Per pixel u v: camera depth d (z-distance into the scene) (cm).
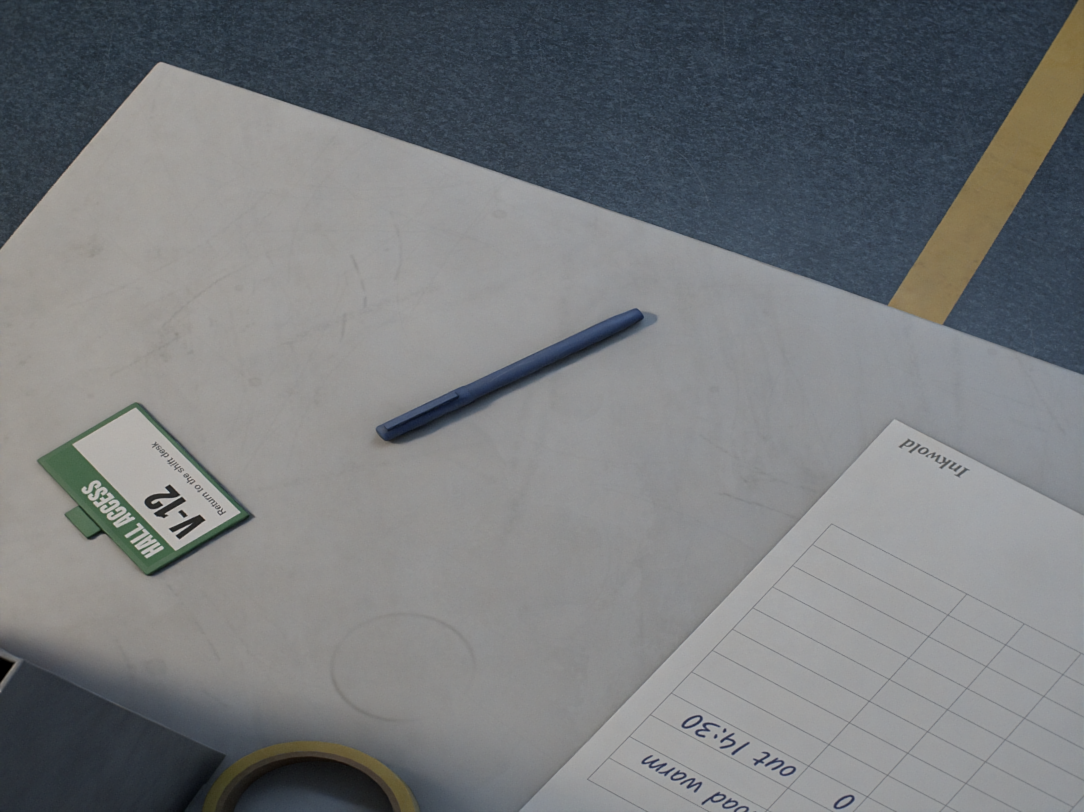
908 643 94.8
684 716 94.0
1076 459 98.3
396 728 94.8
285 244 105.1
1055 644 94.4
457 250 104.5
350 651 96.4
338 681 95.8
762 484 98.7
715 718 93.9
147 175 107.2
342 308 103.5
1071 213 182.8
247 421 101.3
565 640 96.1
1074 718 92.9
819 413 100.0
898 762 92.6
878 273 181.4
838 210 184.1
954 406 99.7
